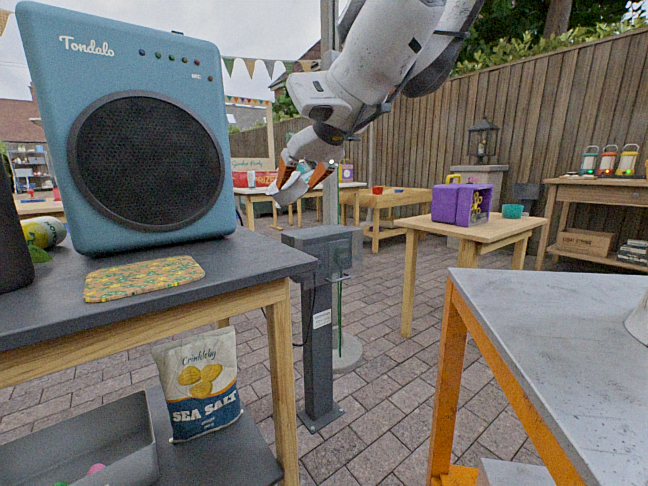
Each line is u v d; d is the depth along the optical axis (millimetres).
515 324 359
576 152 2449
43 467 672
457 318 543
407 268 1426
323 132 432
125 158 517
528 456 901
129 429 769
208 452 716
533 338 330
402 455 910
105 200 513
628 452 199
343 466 879
